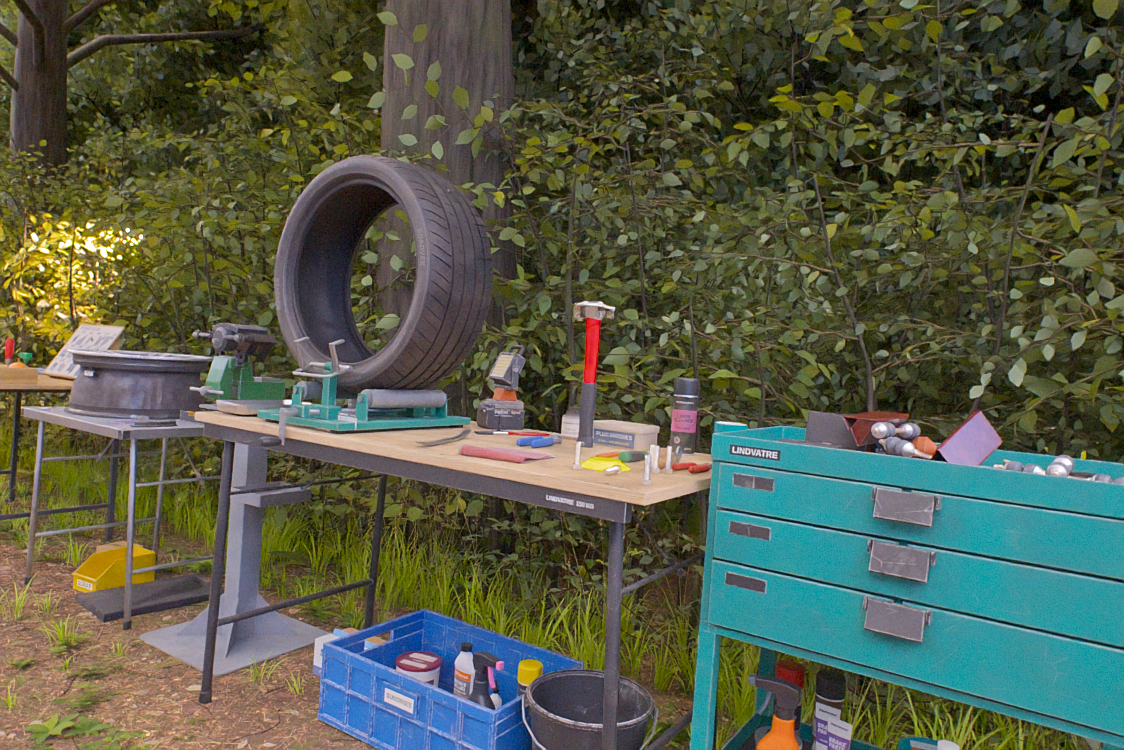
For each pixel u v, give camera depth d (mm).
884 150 2656
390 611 2952
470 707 1762
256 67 10316
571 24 5283
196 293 4375
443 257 1856
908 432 1601
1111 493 1130
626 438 1973
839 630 1340
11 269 5585
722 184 5450
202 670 2312
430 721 1838
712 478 1495
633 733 1645
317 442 1819
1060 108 5111
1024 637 1186
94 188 5961
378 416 2167
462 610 2748
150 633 2554
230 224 3546
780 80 4871
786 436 1856
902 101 4691
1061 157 2424
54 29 7600
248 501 2422
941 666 1249
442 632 2328
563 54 5166
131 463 2596
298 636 2623
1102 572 1133
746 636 1447
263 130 3510
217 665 2346
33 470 4718
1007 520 1203
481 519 3319
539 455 1673
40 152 7334
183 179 4468
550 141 2825
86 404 2818
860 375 3032
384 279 3513
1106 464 1502
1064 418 2418
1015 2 2314
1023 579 1189
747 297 3341
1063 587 1160
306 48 6098
